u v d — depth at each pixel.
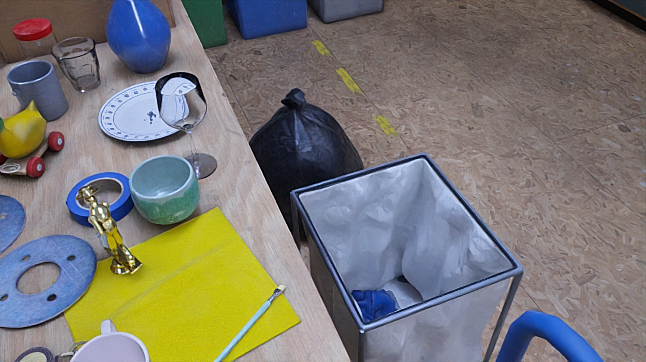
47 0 1.148
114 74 1.153
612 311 1.697
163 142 0.979
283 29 3.059
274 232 0.814
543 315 0.566
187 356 0.668
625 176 2.140
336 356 0.664
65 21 1.190
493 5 3.251
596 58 2.784
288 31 3.081
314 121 1.790
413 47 2.916
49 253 0.789
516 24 3.071
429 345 1.317
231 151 0.955
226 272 0.761
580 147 2.276
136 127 1.006
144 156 0.952
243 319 0.704
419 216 1.583
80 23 1.206
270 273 0.758
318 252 1.307
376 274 1.682
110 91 1.106
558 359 1.585
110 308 0.722
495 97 2.557
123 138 0.963
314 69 2.782
